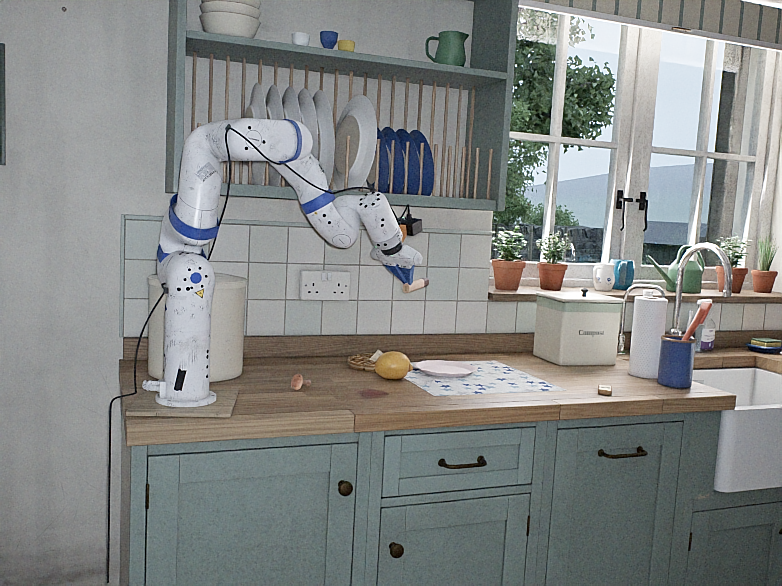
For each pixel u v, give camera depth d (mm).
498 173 2072
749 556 2093
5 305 1877
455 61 2060
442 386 1868
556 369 2164
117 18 1892
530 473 1785
